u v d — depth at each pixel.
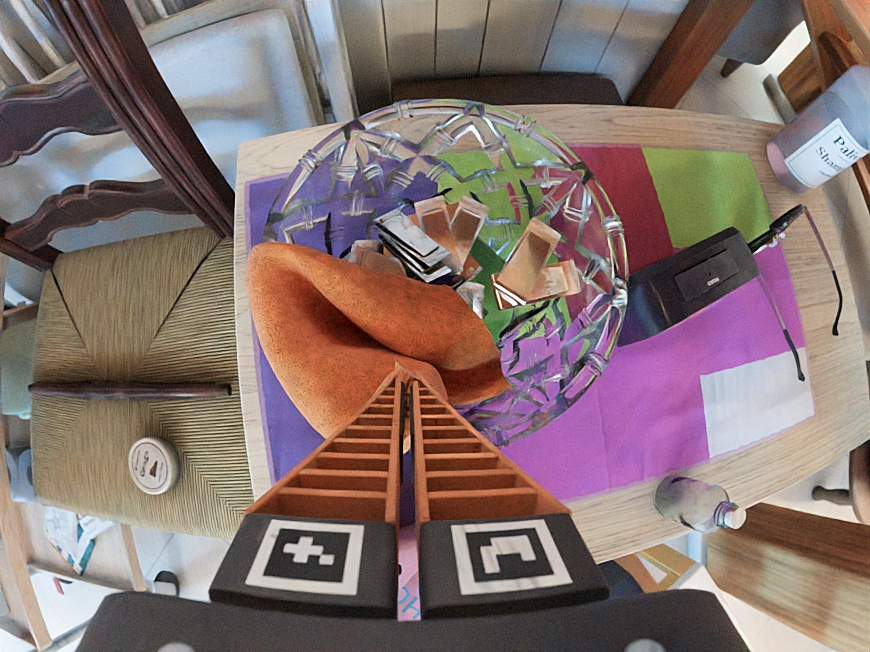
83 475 0.440
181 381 0.472
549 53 0.833
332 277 0.230
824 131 0.287
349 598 0.055
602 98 0.875
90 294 0.490
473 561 0.065
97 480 0.440
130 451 0.426
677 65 0.781
